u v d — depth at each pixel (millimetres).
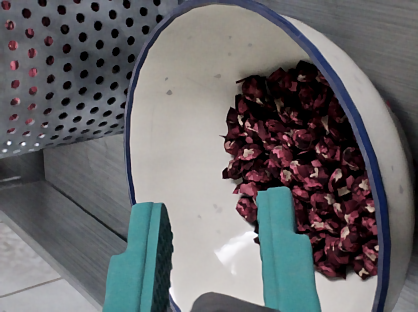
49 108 571
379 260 337
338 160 466
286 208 225
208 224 529
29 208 820
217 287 512
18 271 724
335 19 462
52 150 862
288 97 484
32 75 586
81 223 788
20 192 860
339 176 449
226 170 522
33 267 732
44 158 886
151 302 201
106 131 621
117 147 730
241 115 504
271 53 466
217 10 420
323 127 455
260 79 486
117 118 608
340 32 461
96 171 778
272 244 213
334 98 433
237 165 515
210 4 405
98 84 565
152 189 524
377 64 442
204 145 524
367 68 449
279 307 191
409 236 361
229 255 521
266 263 207
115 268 213
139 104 499
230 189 530
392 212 343
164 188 526
